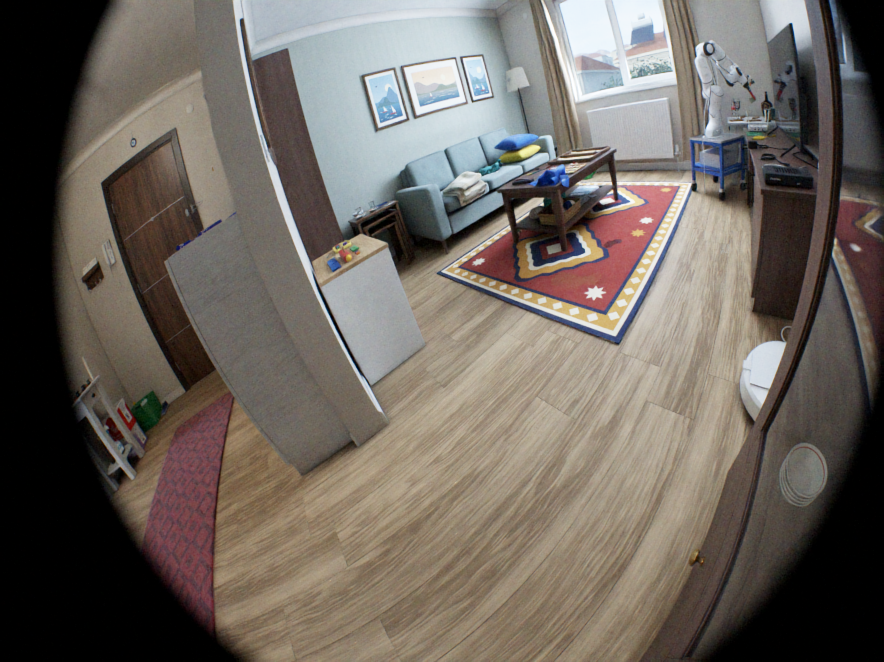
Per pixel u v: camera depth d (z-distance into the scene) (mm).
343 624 369
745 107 1733
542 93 3726
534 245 2156
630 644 227
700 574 214
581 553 472
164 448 975
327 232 1815
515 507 647
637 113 2685
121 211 1159
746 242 1171
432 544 596
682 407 689
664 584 311
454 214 2579
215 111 570
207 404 1431
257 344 768
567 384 984
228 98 591
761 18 1201
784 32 549
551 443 797
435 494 746
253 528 620
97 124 734
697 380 735
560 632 314
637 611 288
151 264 1439
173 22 844
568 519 565
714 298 991
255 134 671
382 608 426
